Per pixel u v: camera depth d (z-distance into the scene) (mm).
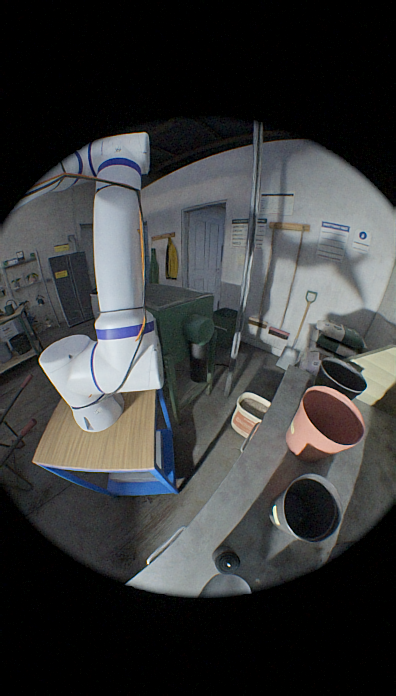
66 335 2543
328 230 1063
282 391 435
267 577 95
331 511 130
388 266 821
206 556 133
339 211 888
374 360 319
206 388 1492
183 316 845
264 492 219
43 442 344
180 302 790
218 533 165
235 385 1649
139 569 378
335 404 272
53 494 600
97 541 457
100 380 334
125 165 187
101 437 410
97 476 803
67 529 450
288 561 111
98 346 342
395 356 268
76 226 2418
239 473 252
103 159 164
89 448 372
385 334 846
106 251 257
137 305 336
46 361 278
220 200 1567
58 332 2668
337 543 111
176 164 2644
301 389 440
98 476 805
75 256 2306
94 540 456
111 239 249
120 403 514
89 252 3149
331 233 1059
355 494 175
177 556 131
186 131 1326
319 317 1560
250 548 141
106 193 204
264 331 2142
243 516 187
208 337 913
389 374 294
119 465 349
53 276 2134
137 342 337
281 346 2065
